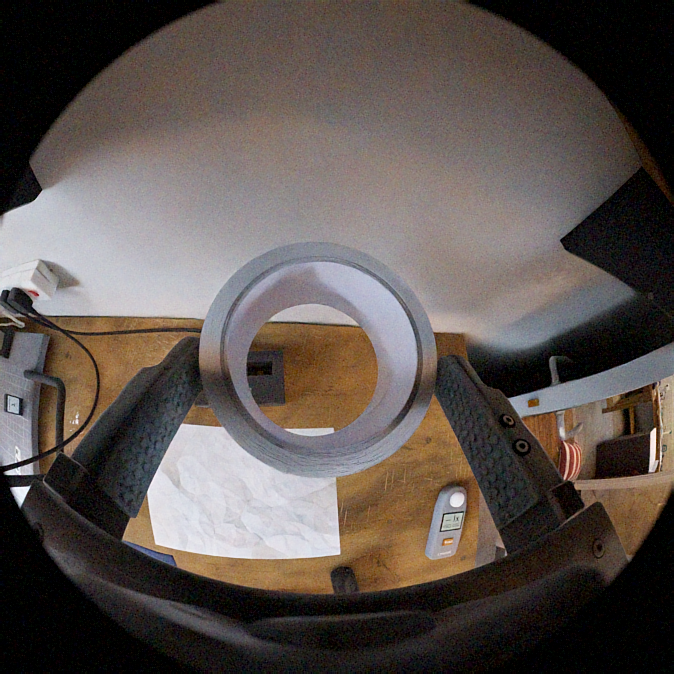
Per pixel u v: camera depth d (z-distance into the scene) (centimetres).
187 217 16.7
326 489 31.0
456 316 39.1
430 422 38.3
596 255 13.8
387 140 12.1
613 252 11.7
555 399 29.0
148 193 13.0
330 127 11.2
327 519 29.3
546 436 153.0
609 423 195.2
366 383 38.1
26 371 16.7
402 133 11.5
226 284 9.0
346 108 9.9
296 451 7.9
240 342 10.5
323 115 10.3
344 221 19.5
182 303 30.6
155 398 5.7
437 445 37.1
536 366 96.3
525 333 48.7
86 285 21.4
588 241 14.5
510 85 6.1
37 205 6.9
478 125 9.8
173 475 26.0
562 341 57.3
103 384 26.8
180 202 14.9
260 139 11.5
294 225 19.6
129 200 12.9
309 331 38.8
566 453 140.6
